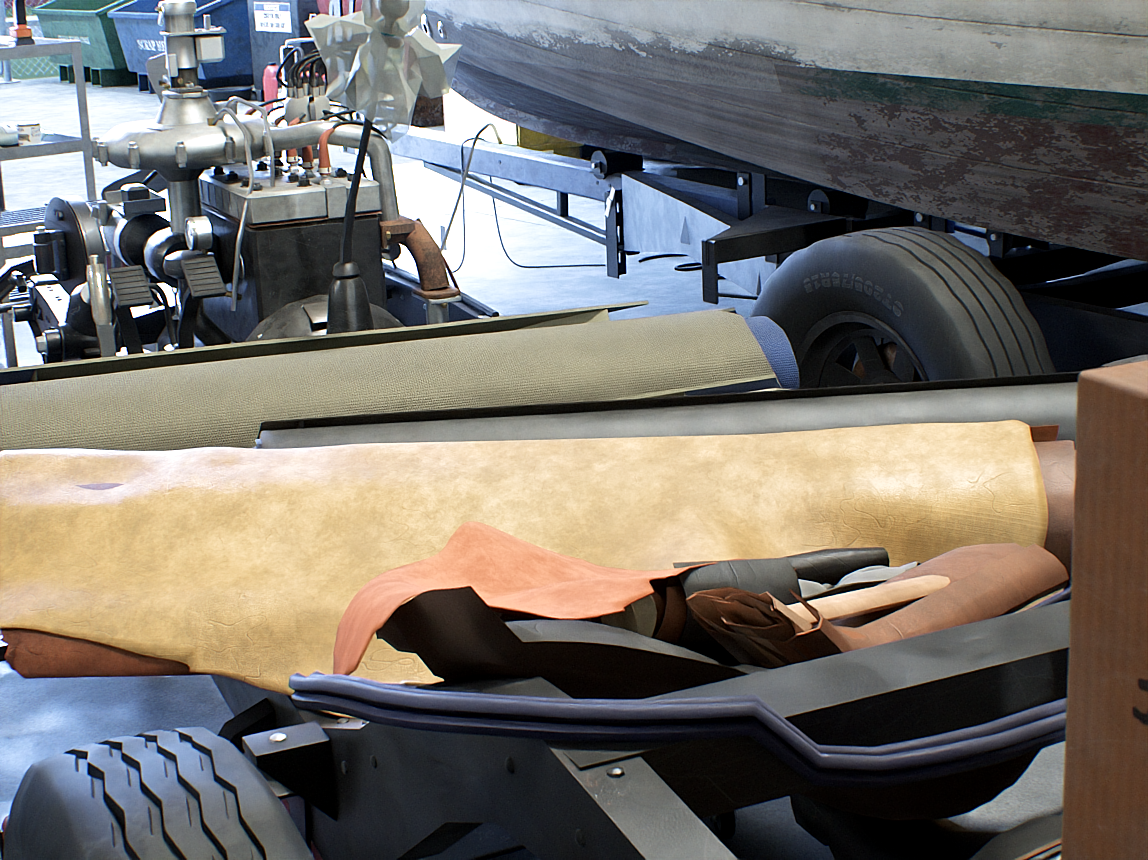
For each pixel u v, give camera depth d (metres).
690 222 4.814
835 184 3.587
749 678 1.340
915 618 1.555
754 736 1.234
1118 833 0.818
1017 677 1.355
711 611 1.489
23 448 2.545
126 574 2.063
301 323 3.233
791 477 2.104
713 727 1.233
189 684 3.193
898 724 1.317
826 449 2.152
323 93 3.553
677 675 1.442
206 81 14.192
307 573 2.046
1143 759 0.795
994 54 3.092
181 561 2.079
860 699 1.298
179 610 1.995
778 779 1.283
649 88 4.067
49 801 1.199
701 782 1.256
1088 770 0.832
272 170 3.284
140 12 15.047
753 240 3.681
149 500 2.150
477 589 1.563
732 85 3.770
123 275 3.003
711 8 3.732
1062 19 2.943
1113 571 0.796
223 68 13.974
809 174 3.650
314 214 3.281
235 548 2.090
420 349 2.776
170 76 3.377
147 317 3.850
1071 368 3.372
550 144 8.851
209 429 2.614
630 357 2.800
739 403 2.385
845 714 1.295
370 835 1.708
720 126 3.868
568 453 2.186
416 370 2.727
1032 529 2.046
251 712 2.059
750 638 1.457
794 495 2.084
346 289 3.132
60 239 4.733
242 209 3.265
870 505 2.069
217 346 2.785
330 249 3.312
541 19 4.401
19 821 1.260
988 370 3.052
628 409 2.438
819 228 3.769
